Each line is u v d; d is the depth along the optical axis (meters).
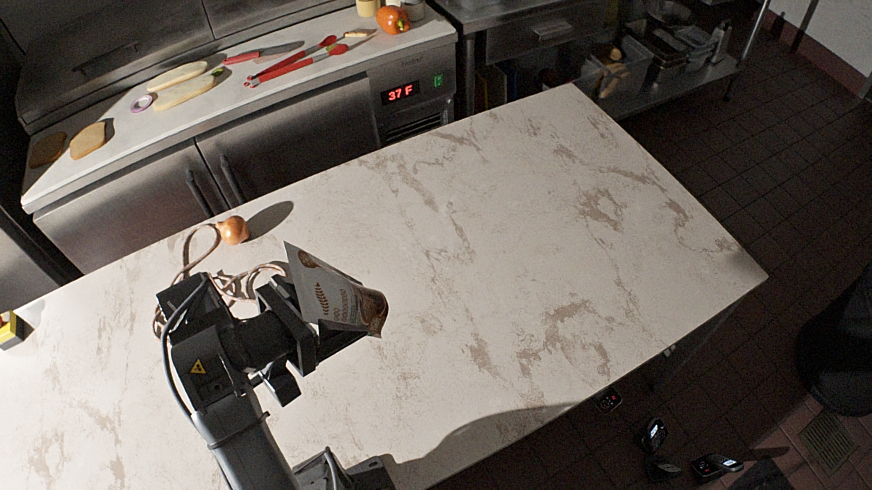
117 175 1.080
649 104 2.137
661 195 1.175
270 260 1.085
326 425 0.869
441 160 1.253
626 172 1.221
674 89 2.204
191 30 1.213
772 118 2.463
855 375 1.349
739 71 2.324
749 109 2.503
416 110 1.473
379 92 1.341
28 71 1.145
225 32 1.252
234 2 1.256
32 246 1.083
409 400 0.897
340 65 1.197
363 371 0.931
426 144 1.289
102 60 1.145
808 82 2.692
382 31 1.286
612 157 1.252
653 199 1.167
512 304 1.010
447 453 0.839
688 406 1.576
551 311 0.998
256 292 0.570
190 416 0.446
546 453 1.510
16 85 1.208
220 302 0.517
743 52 2.272
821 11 2.608
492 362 0.938
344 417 0.878
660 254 1.073
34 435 0.830
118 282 1.056
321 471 0.657
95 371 0.923
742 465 1.301
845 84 2.684
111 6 1.320
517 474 1.475
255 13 1.260
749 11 3.117
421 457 0.835
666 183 1.198
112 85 1.170
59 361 0.933
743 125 2.420
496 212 1.151
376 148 1.454
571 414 1.583
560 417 1.578
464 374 0.925
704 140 2.344
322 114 1.267
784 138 2.366
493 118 1.345
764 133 2.385
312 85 1.197
